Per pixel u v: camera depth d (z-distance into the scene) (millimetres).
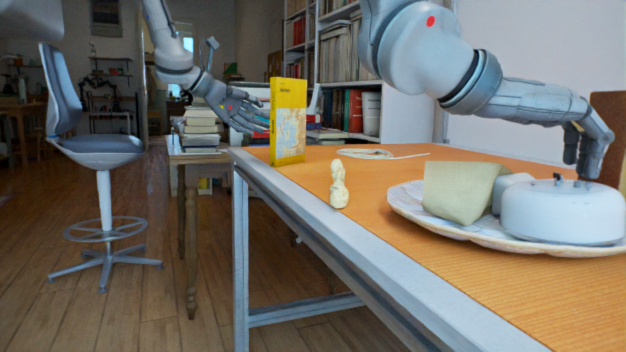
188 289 1643
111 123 7048
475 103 355
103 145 1874
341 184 566
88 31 6666
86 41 6680
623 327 284
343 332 1613
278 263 2266
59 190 3804
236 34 7424
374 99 1843
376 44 342
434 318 305
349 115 1970
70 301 1795
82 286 1936
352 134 1937
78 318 1661
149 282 1996
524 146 1213
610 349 258
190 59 818
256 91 1788
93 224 2851
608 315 300
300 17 3423
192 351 1468
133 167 5092
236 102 931
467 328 282
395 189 592
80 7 6562
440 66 336
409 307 336
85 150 1857
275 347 1504
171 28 825
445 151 1270
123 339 1528
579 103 347
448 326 290
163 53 803
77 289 1905
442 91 351
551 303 316
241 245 1272
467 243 446
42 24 496
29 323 1617
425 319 316
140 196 3663
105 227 2079
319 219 527
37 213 3071
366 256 407
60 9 586
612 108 669
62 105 1780
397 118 1699
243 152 1138
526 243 368
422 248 427
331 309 1437
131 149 1942
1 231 2659
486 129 1351
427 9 315
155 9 835
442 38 331
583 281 357
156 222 2933
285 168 887
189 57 818
